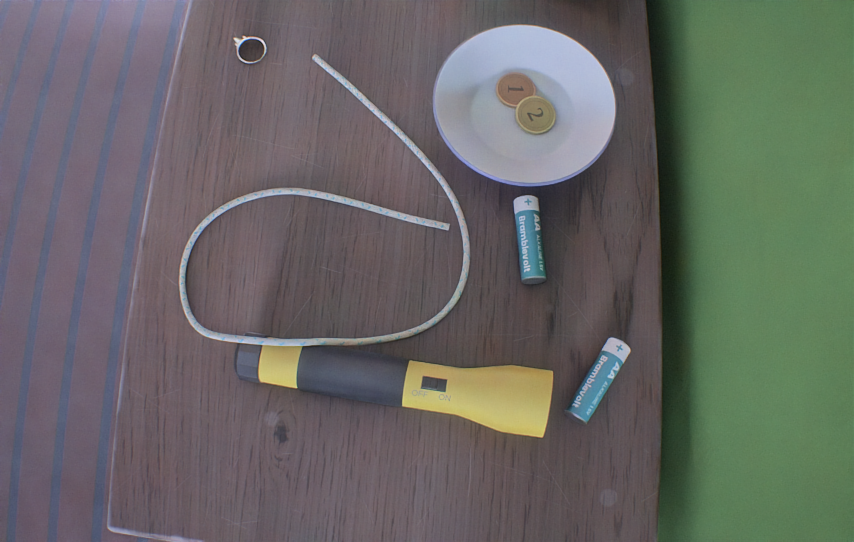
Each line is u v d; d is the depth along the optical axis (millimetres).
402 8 537
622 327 472
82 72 1433
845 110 290
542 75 512
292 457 451
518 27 504
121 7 1476
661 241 586
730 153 436
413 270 483
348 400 460
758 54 390
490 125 502
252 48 529
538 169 484
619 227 490
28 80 1432
